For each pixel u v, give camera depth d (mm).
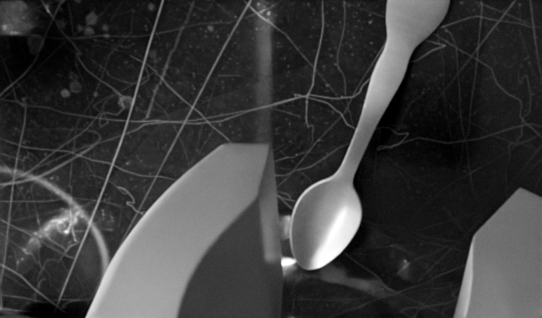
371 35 198
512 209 138
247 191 142
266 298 164
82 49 212
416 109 208
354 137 208
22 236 255
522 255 125
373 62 202
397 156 217
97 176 236
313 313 256
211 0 198
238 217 134
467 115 207
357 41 199
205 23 202
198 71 211
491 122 207
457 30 193
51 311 274
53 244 255
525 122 205
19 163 238
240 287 146
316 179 225
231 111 216
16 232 254
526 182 216
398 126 211
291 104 212
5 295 273
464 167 216
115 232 248
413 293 245
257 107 214
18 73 219
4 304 276
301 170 224
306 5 195
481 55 196
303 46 202
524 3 187
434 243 232
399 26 193
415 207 226
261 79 209
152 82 214
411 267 239
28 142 232
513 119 205
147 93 217
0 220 252
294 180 226
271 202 165
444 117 208
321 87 208
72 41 211
